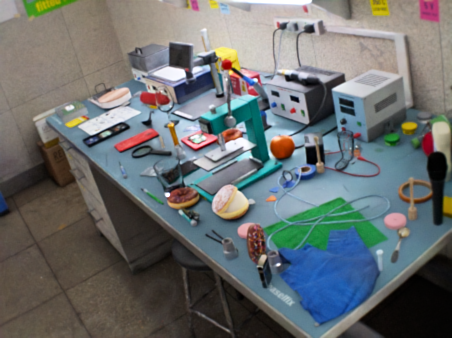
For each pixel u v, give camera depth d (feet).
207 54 6.458
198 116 6.387
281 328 6.293
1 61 10.943
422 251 3.334
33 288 8.302
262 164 4.896
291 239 3.842
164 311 7.107
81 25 11.731
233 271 3.685
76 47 11.827
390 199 3.960
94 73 12.268
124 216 7.639
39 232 9.964
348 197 4.138
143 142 6.172
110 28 12.147
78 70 12.024
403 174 4.218
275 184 4.606
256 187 4.641
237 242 3.984
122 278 8.018
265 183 4.664
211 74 6.667
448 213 3.544
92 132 6.945
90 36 11.935
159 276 7.850
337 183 4.364
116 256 8.605
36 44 11.278
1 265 9.183
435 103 5.032
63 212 10.470
